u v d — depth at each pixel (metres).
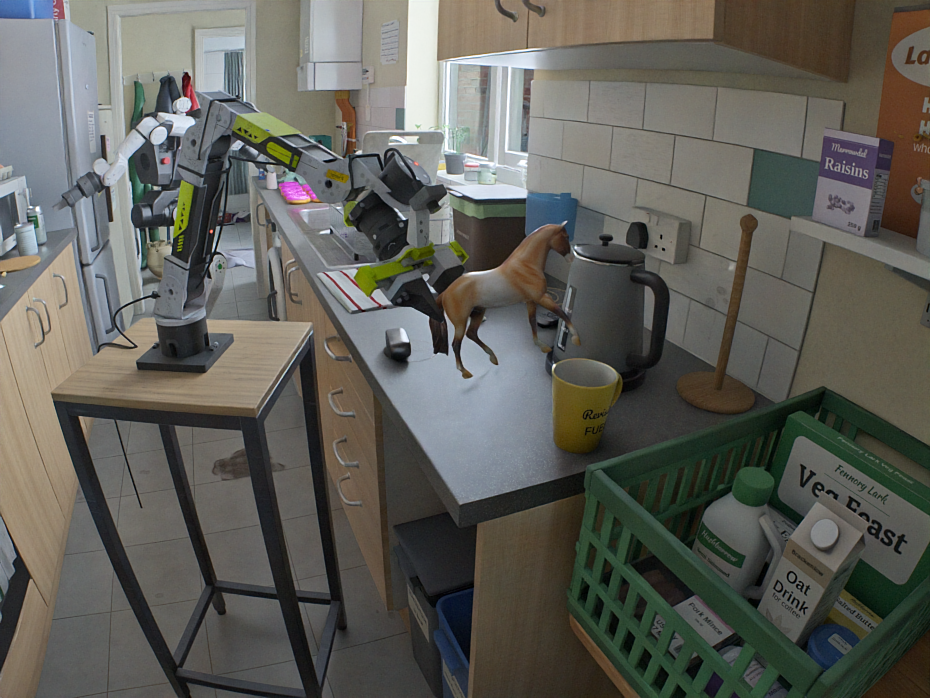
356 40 2.933
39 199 2.039
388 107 2.660
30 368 1.496
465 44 1.146
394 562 1.349
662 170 1.105
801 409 0.795
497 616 0.799
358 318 1.217
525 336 1.158
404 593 1.407
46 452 1.525
